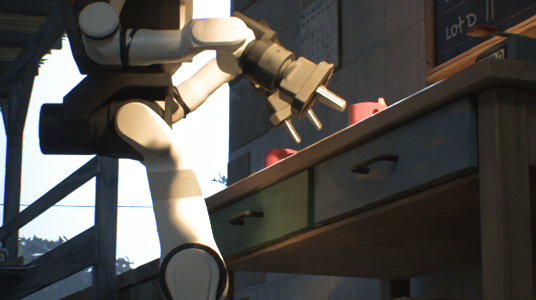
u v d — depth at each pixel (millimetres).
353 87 4083
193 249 2813
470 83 2177
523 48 2292
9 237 8392
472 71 2174
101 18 2642
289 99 2627
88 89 2905
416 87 3702
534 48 2301
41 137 2899
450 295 3434
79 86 2906
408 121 2415
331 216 2676
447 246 2951
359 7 4091
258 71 2628
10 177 8467
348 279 4003
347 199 2612
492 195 2143
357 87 4057
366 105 2812
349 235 2806
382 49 3920
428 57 3583
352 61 4106
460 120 2229
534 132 2180
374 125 2492
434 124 2311
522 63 2155
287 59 2635
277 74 2627
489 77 2129
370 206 2550
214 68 3192
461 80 2205
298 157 2816
